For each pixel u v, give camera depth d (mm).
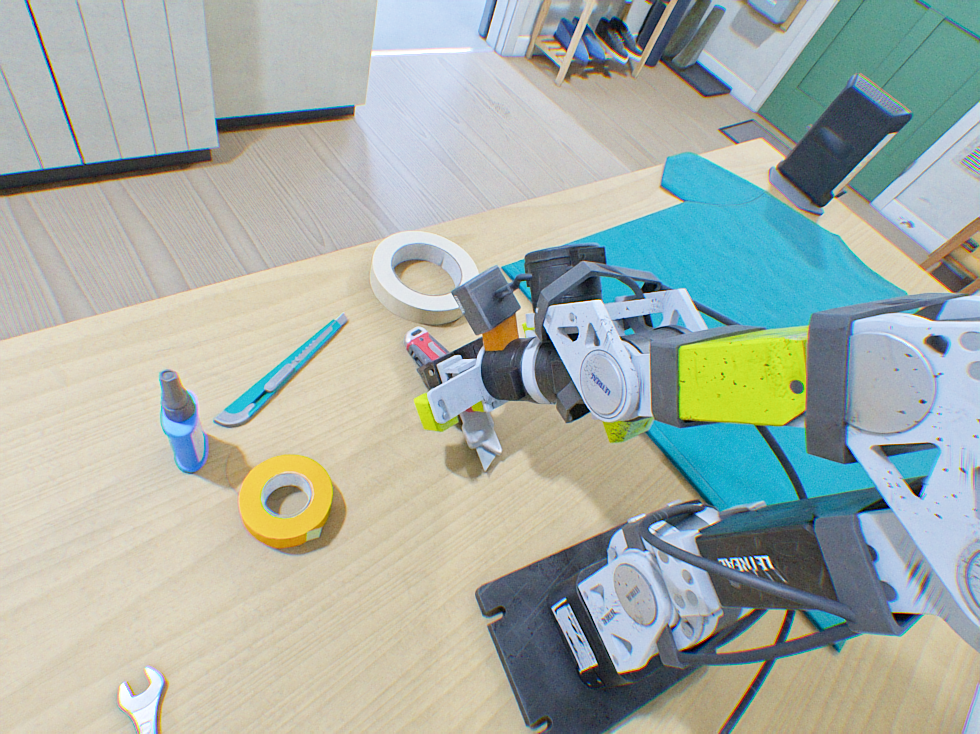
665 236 809
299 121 1920
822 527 220
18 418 394
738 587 265
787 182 1059
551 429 540
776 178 1060
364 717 356
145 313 474
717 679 446
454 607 413
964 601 175
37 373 416
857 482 630
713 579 279
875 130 907
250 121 1810
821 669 481
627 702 404
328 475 442
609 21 2930
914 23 2750
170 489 398
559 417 552
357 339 529
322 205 1710
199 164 1644
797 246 925
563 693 394
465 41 2716
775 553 243
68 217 1390
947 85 2743
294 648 366
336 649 373
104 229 1403
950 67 2711
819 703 462
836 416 199
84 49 1215
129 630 343
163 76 1357
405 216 1805
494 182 2083
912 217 3033
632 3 2998
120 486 389
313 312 531
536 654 404
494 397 456
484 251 665
